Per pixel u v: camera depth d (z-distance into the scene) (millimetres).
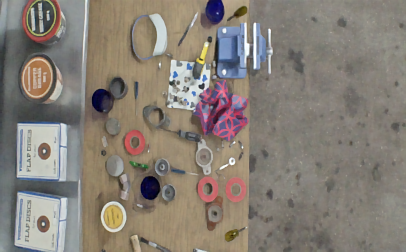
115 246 2237
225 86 2212
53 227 1251
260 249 3142
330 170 3176
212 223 2210
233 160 2256
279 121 3199
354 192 3166
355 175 3174
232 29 2291
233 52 2208
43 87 1251
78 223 1313
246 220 2244
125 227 2243
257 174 3176
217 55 2283
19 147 1266
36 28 1263
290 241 3145
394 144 3187
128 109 2280
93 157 2265
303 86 3215
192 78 2286
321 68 3223
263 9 3251
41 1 1268
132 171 2261
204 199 2231
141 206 2243
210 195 2232
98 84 2289
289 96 3210
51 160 1264
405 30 3242
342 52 3231
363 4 3254
